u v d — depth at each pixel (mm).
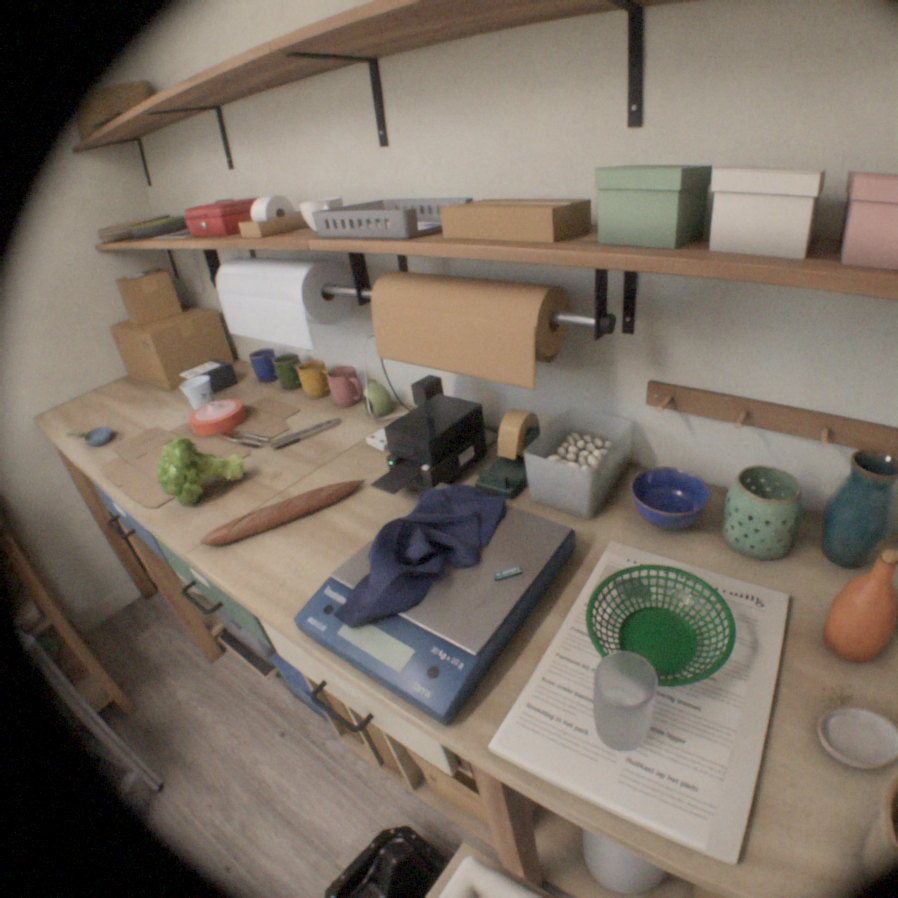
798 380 836
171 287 1628
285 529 946
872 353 754
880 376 763
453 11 667
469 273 1087
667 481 960
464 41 846
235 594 801
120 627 1776
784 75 642
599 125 806
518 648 700
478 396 1249
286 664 1436
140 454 1214
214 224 1153
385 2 628
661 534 893
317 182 1192
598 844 881
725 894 435
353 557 793
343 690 736
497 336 868
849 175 585
